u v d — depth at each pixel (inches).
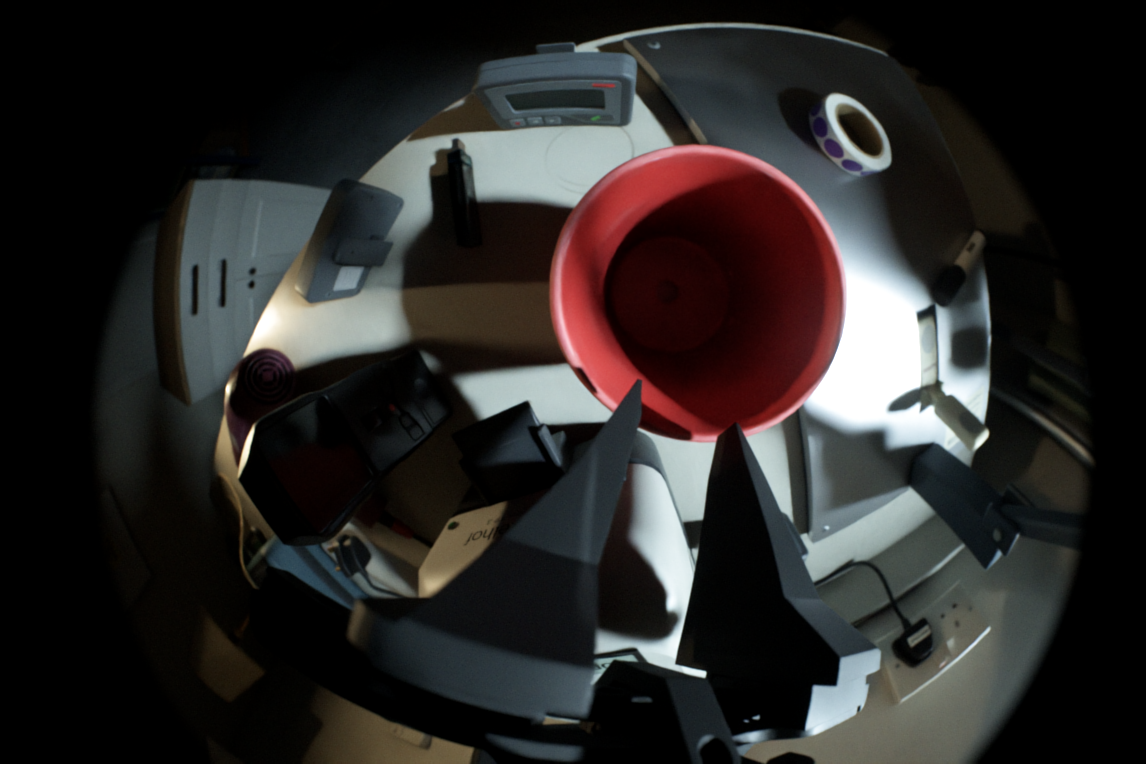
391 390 6.05
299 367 8.03
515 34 16.77
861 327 5.86
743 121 3.92
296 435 3.52
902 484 7.91
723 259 5.70
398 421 6.03
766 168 2.48
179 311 10.30
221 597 19.82
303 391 8.47
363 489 4.65
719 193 3.49
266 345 7.61
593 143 5.07
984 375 5.30
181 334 11.78
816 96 2.87
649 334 6.92
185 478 19.49
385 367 6.05
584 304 4.49
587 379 3.98
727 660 2.52
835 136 3.05
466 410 8.44
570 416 8.33
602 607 4.20
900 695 4.61
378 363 5.91
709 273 6.16
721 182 3.16
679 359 6.76
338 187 3.68
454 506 10.13
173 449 17.56
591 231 3.63
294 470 3.33
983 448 9.07
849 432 7.23
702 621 3.15
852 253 5.02
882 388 6.49
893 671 5.68
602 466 2.45
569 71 2.76
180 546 15.06
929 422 6.69
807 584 2.38
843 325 3.27
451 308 7.14
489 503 7.03
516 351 7.61
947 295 4.18
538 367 7.78
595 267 4.73
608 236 4.35
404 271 6.66
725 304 6.42
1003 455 7.27
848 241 4.90
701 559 3.55
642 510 4.98
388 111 22.93
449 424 8.68
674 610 4.17
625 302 6.63
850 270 5.24
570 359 3.88
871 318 5.69
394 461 5.57
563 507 2.10
